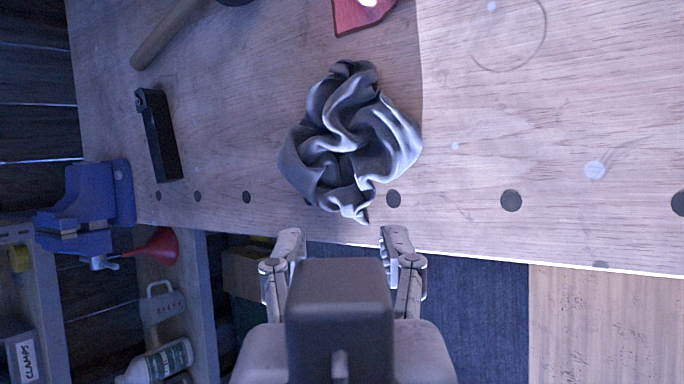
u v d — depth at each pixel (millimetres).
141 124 759
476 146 388
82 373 1493
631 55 310
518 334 1265
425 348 105
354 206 448
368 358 88
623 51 312
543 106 350
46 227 764
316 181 469
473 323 1350
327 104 442
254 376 99
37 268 1014
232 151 608
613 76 318
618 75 316
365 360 88
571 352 521
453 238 413
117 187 814
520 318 1256
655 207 311
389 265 180
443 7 392
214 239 1995
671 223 306
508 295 1271
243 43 567
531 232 367
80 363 1549
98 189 795
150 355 1325
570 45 333
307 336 87
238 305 1858
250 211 598
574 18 329
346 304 87
